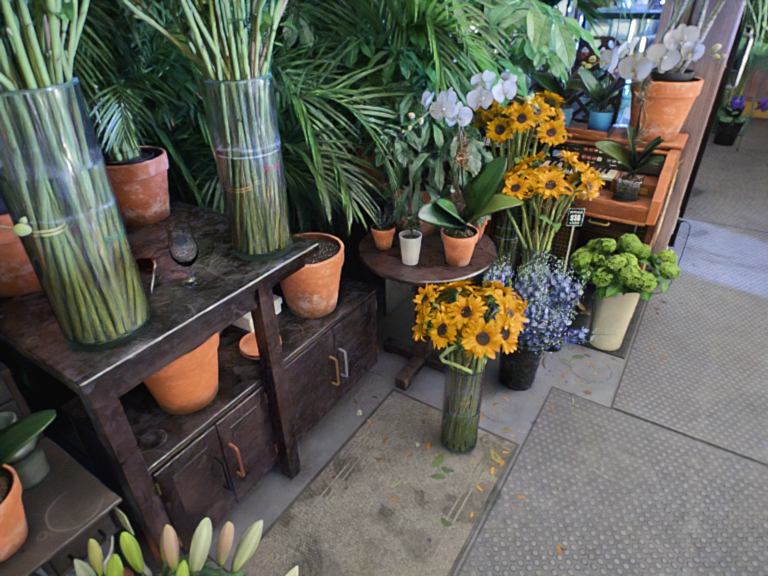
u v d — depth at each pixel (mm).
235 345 1803
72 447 2038
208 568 1069
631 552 1611
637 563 1580
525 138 2272
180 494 1463
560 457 1941
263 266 1462
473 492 1814
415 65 2011
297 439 1932
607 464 1908
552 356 2479
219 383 1629
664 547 1623
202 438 1479
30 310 1281
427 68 1995
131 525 1733
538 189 2077
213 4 1198
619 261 2179
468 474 1881
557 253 2984
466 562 1593
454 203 1857
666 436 2020
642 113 2366
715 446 1976
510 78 1654
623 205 2307
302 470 1918
